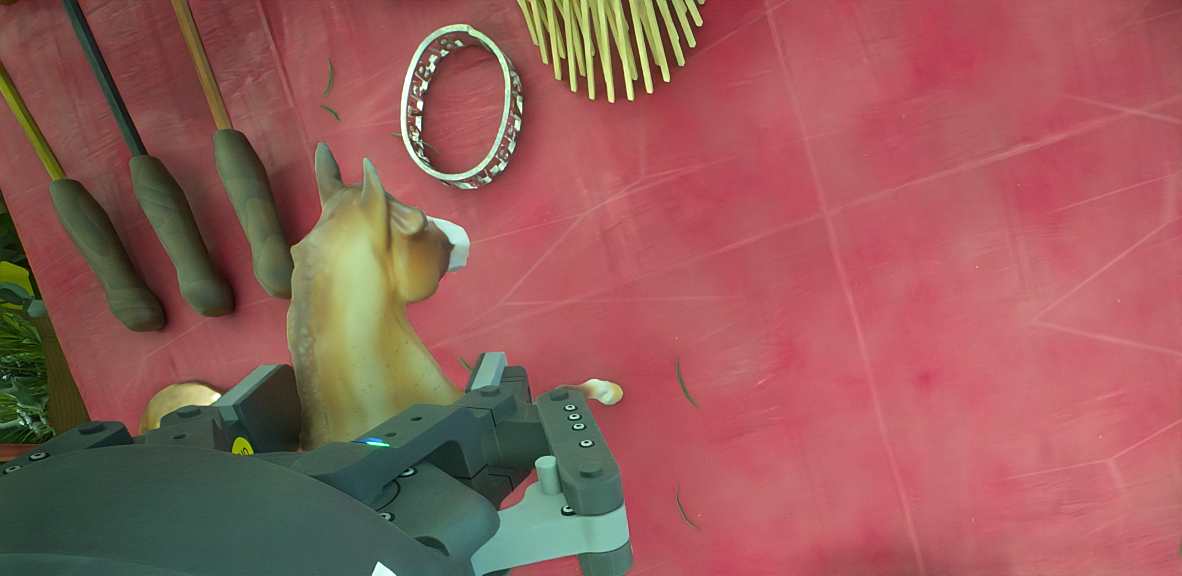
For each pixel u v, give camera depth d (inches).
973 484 11.88
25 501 2.87
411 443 5.38
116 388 12.76
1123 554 11.91
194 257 11.57
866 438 11.87
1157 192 10.77
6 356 23.84
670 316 11.73
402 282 6.76
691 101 11.04
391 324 6.88
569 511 5.45
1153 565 11.89
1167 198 10.78
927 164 10.96
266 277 11.44
